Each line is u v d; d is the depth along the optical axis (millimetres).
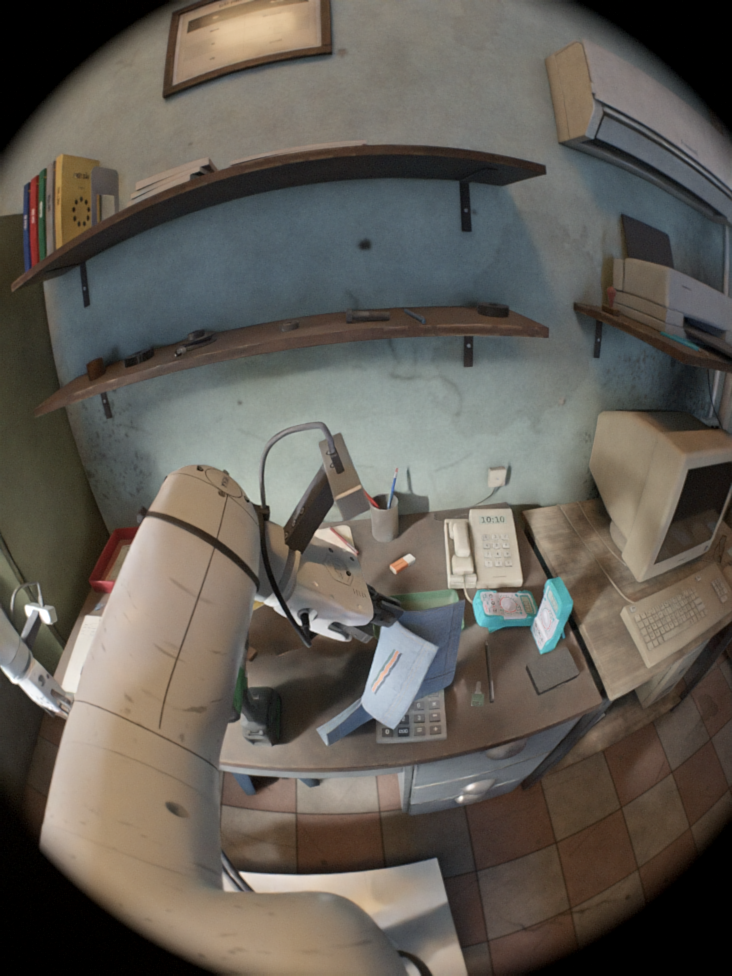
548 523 979
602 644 634
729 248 647
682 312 543
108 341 742
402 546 960
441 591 801
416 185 661
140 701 113
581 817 758
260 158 455
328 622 359
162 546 158
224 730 148
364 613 372
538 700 569
